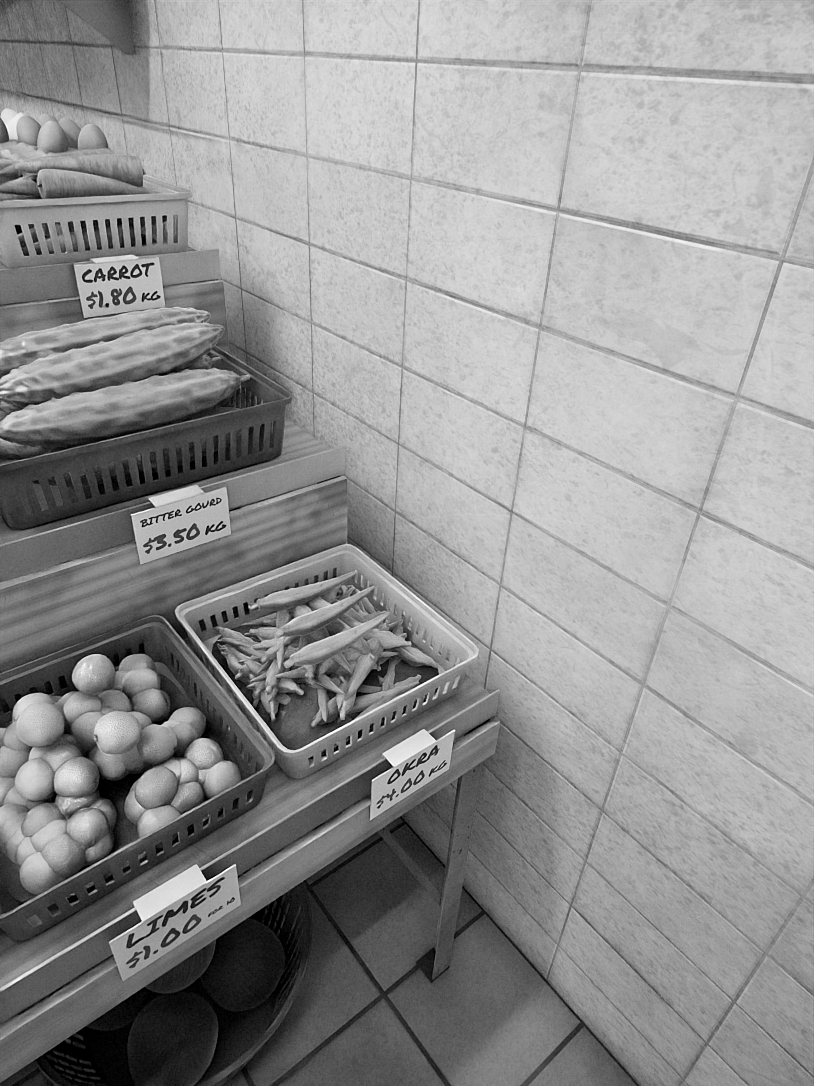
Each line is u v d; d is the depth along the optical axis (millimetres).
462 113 651
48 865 520
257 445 771
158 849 562
